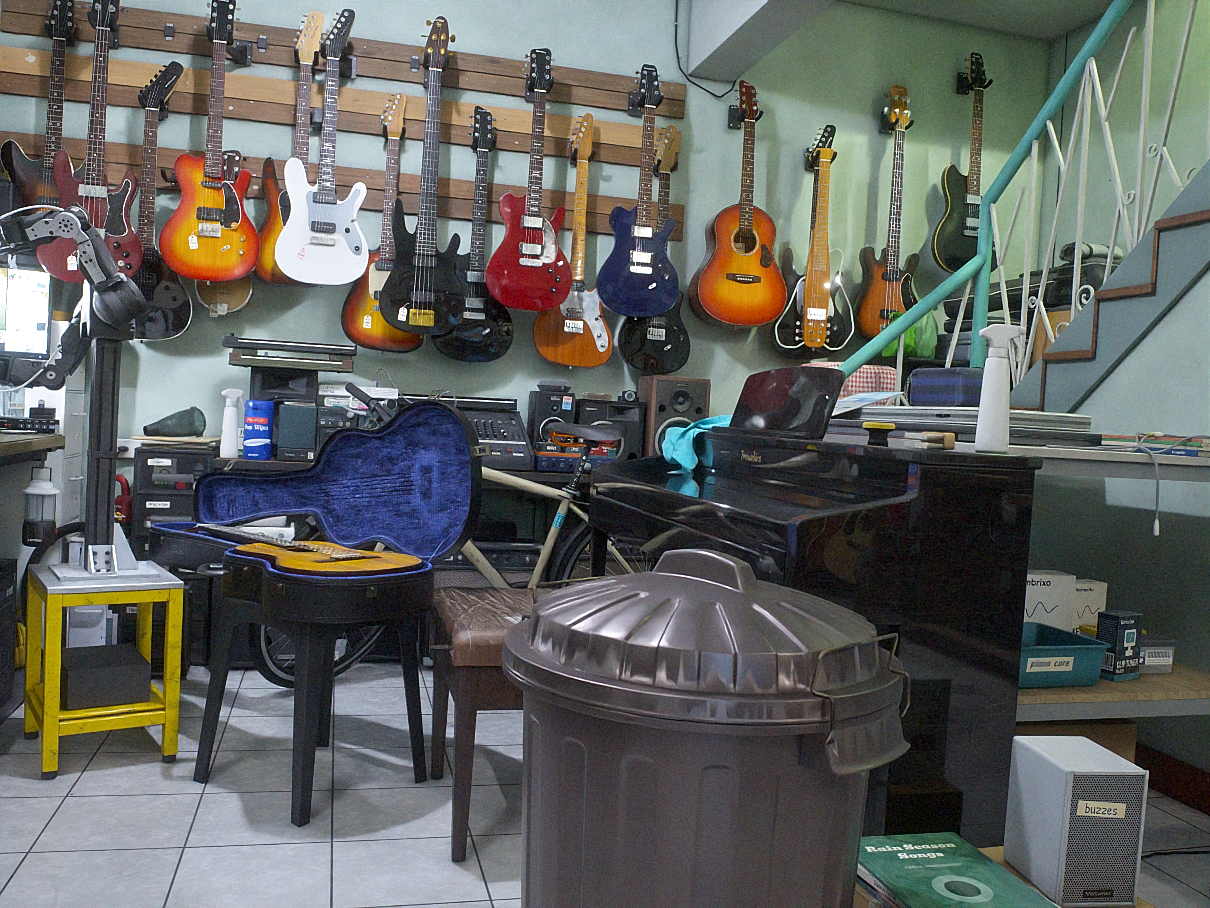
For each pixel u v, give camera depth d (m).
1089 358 3.097
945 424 2.399
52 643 2.405
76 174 3.601
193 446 3.493
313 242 3.610
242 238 3.546
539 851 1.258
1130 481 2.960
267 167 3.673
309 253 3.620
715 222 4.116
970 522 1.794
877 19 4.475
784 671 1.147
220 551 2.667
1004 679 1.829
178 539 2.787
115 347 2.596
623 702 1.122
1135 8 4.185
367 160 3.957
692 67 4.193
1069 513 3.206
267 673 3.148
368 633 3.534
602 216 4.184
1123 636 2.254
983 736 1.824
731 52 3.959
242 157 3.822
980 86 4.469
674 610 1.226
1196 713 2.206
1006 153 4.672
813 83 4.412
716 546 2.065
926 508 1.770
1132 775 1.486
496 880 2.055
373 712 3.128
